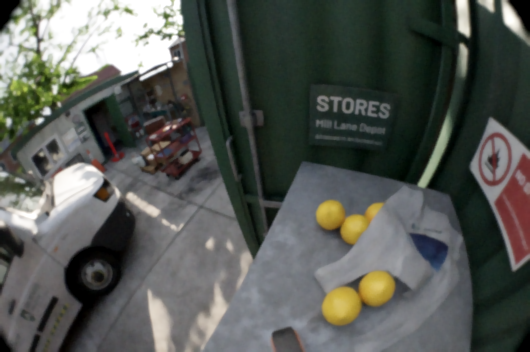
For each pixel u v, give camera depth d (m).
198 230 2.049
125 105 4.382
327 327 0.203
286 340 0.159
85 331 0.777
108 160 4.387
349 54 0.375
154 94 4.691
